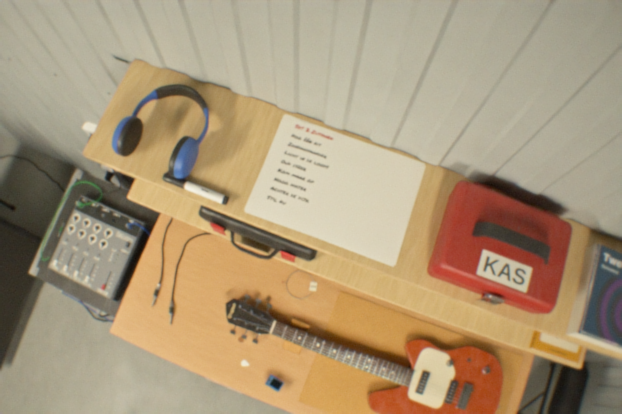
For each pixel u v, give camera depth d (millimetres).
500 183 925
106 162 954
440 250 838
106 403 2298
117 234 1925
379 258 905
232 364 1527
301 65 816
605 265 850
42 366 2338
